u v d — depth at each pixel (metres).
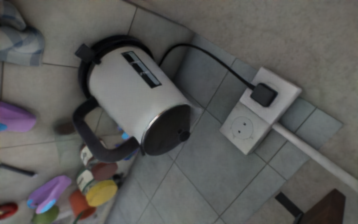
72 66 0.421
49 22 0.349
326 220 0.277
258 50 0.471
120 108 0.373
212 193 0.564
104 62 0.406
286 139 0.432
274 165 0.451
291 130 0.425
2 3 0.273
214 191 0.559
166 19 0.505
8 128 0.369
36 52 0.357
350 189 0.371
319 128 0.392
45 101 0.431
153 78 0.380
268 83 0.415
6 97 0.380
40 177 0.555
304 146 0.392
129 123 0.363
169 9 0.654
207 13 0.559
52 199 0.562
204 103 0.569
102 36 0.421
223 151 0.535
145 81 0.371
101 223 0.981
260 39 0.467
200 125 0.582
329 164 0.368
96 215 0.835
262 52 0.465
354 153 0.365
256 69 0.477
